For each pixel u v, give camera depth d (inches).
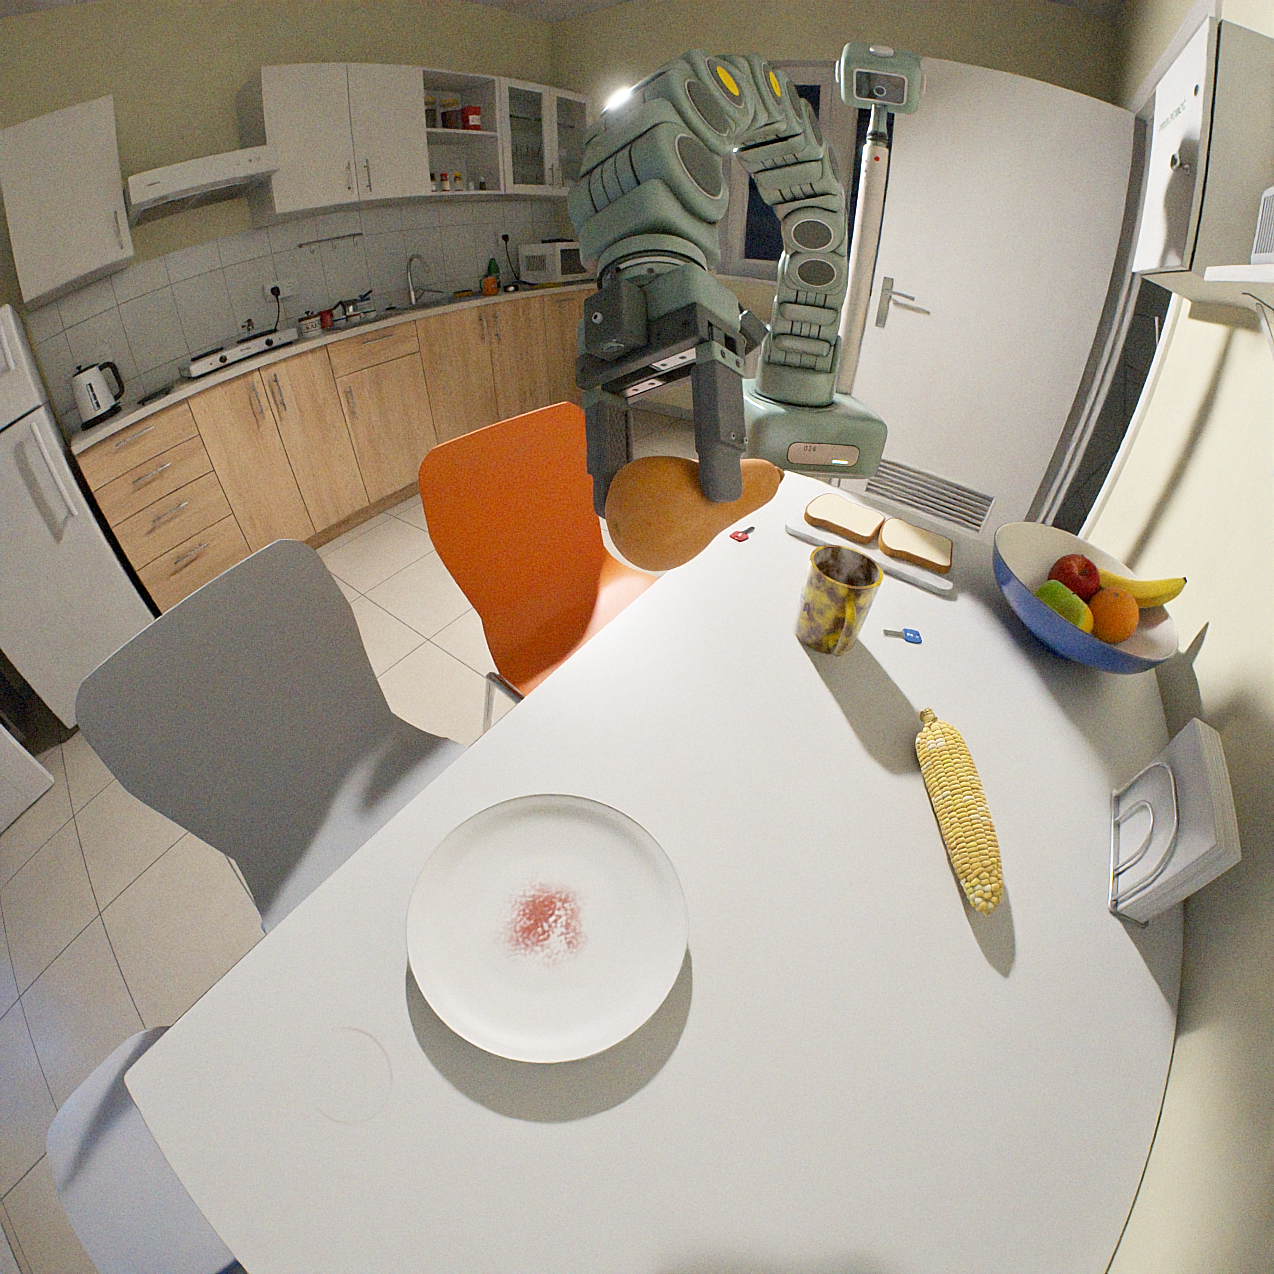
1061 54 26.03
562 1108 9.46
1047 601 18.98
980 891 11.93
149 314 50.39
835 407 35.05
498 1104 9.45
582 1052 9.96
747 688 19.39
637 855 14.07
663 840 14.91
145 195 31.50
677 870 14.19
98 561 46.37
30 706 52.81
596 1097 9.68
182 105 31.67
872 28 42.10
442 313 77.28
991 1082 8.79
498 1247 6.74
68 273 30.71
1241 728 11.50
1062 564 21.08
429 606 68.84
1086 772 15.68
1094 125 25.51
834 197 19.78
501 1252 6.65
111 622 50.65
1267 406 11.05
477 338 86.11
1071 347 48.92
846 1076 9.68
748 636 21.54
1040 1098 8.04
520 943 12.36
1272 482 11.13
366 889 13.43
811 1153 8.35
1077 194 34.48
